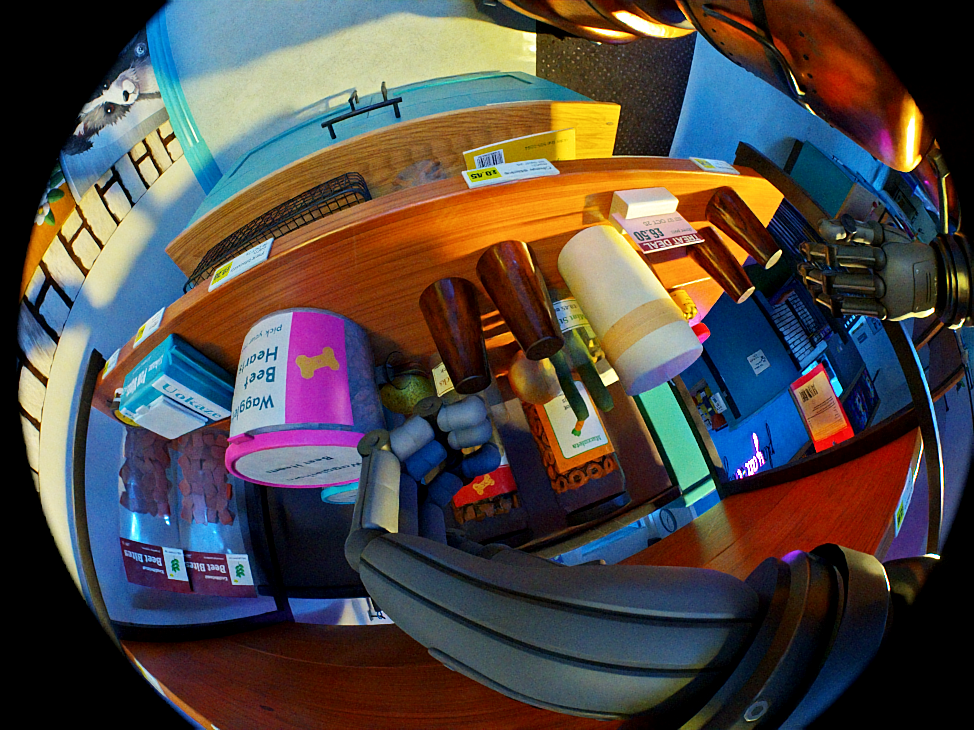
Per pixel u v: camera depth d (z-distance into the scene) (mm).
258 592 406
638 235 219
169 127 280
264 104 499
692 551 303
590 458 386
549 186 208
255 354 190
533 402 388
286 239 184
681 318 206
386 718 94
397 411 383
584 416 289
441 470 116
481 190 196
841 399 2580
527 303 221
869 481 110
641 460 582
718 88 774
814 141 986
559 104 398
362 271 221
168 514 193
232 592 208
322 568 475
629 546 3165
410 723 91
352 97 485
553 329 214
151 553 131
